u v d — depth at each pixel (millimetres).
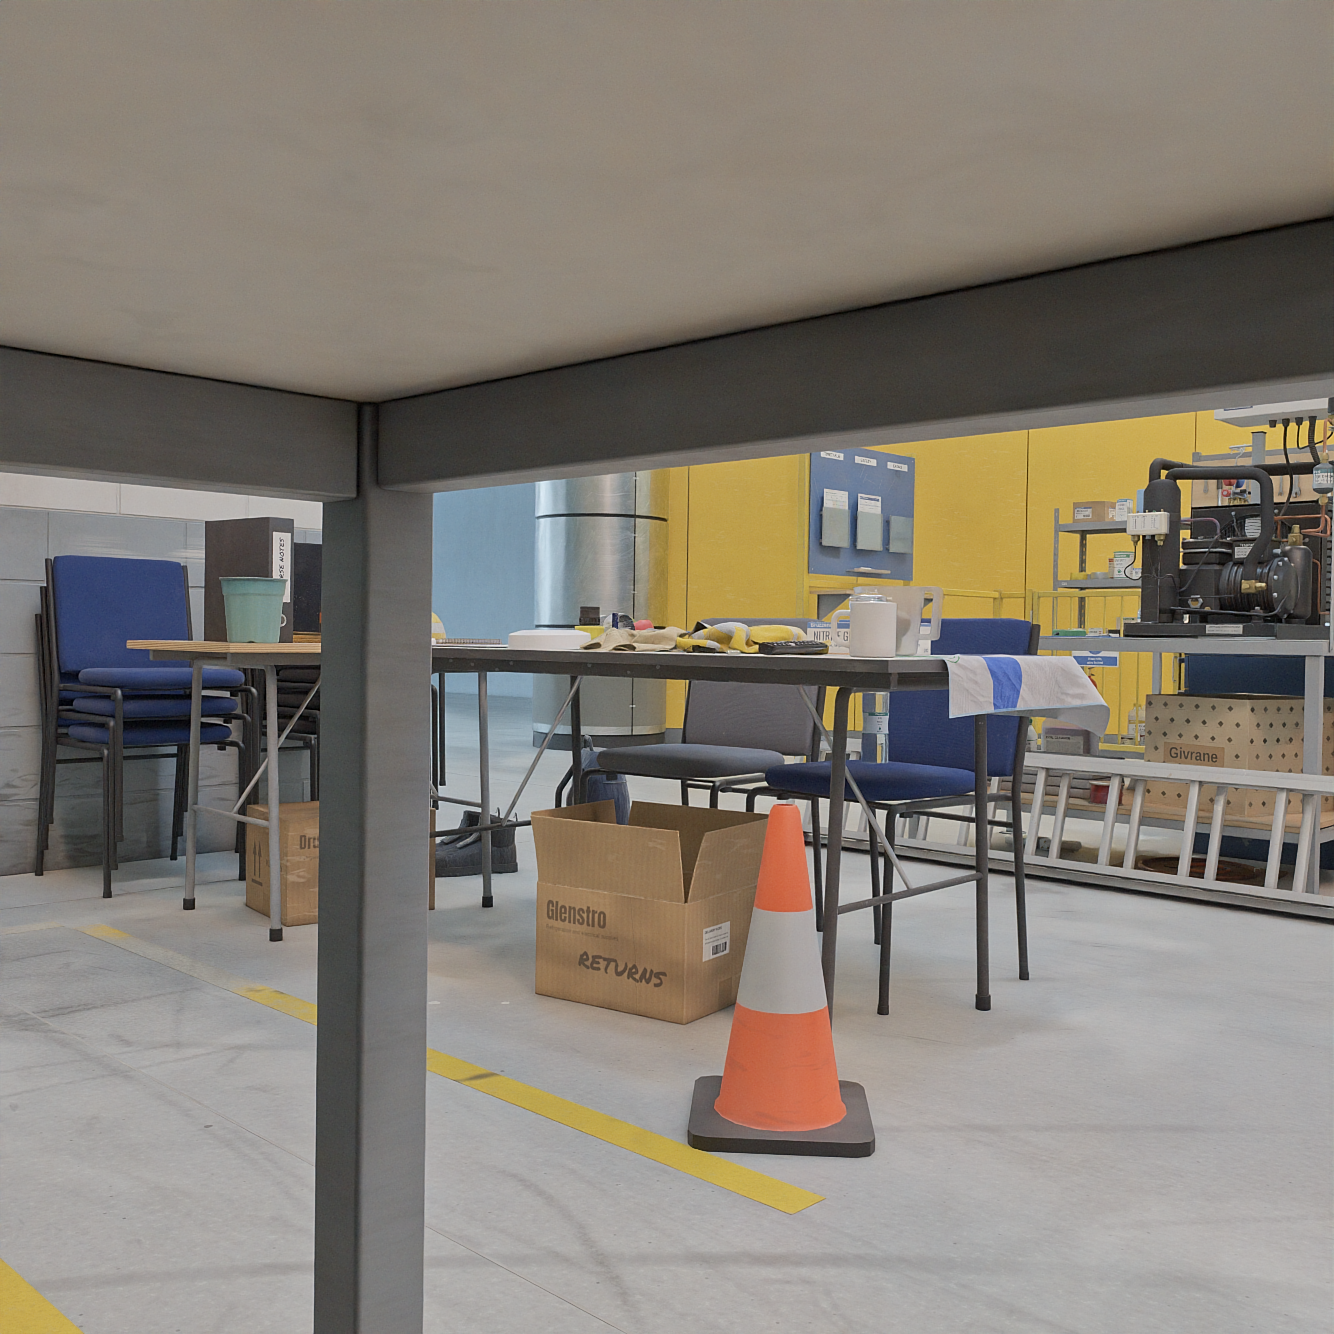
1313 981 3038
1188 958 3242
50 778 4021
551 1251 1651
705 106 267
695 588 9375
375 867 621
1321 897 3643
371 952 621
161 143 292
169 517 4428
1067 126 275
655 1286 1566
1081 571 8824
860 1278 1593
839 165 299
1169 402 366
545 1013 2688
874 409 423
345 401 611
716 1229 1719
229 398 569
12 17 233
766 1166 1926
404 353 508
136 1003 2715
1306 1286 1590
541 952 2819
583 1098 2198
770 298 417
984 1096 2237
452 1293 1542
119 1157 1923
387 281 404
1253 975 3085
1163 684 9440
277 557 3397
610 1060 2396
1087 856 4769
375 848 621
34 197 330
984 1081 2313
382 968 625
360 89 261
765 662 2358
